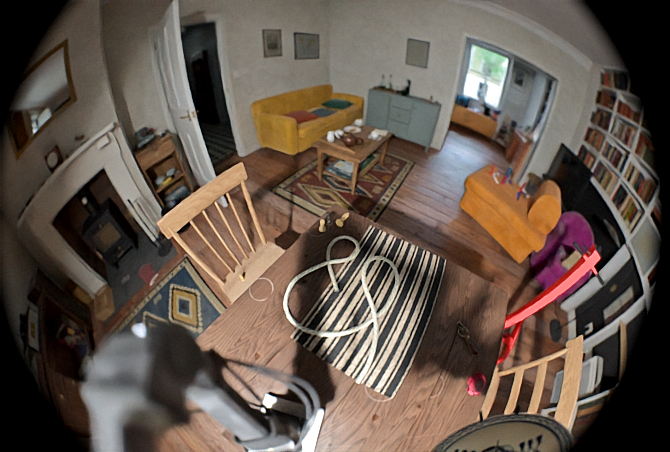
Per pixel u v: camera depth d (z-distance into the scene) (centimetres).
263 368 18.8
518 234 119.9
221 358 17.2
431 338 41.6
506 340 79.2
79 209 83.1
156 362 6.9
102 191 106.2
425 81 235.9
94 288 89.6
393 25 197.8
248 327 44.8
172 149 143.7
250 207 85.9
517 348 76.8
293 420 26.4
